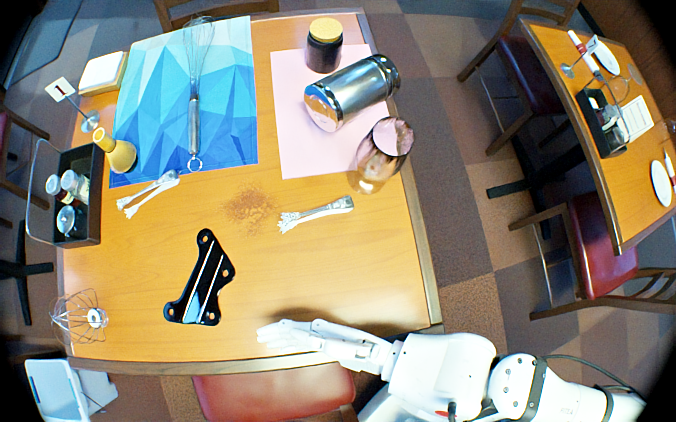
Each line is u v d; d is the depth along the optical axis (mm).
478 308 1291
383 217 580
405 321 535
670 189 681
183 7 1618
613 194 654
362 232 570
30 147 1117
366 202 585
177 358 480
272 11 898
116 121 586
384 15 1693
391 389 338
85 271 498
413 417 880
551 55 763
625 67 842
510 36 1155
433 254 1339
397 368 336
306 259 550
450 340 352
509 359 313
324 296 536
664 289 652
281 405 724
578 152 1049
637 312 1340
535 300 1318
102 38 1528
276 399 728
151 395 1062
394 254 564
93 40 1522
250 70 640
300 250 553
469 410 284
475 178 1452
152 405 1049
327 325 387
